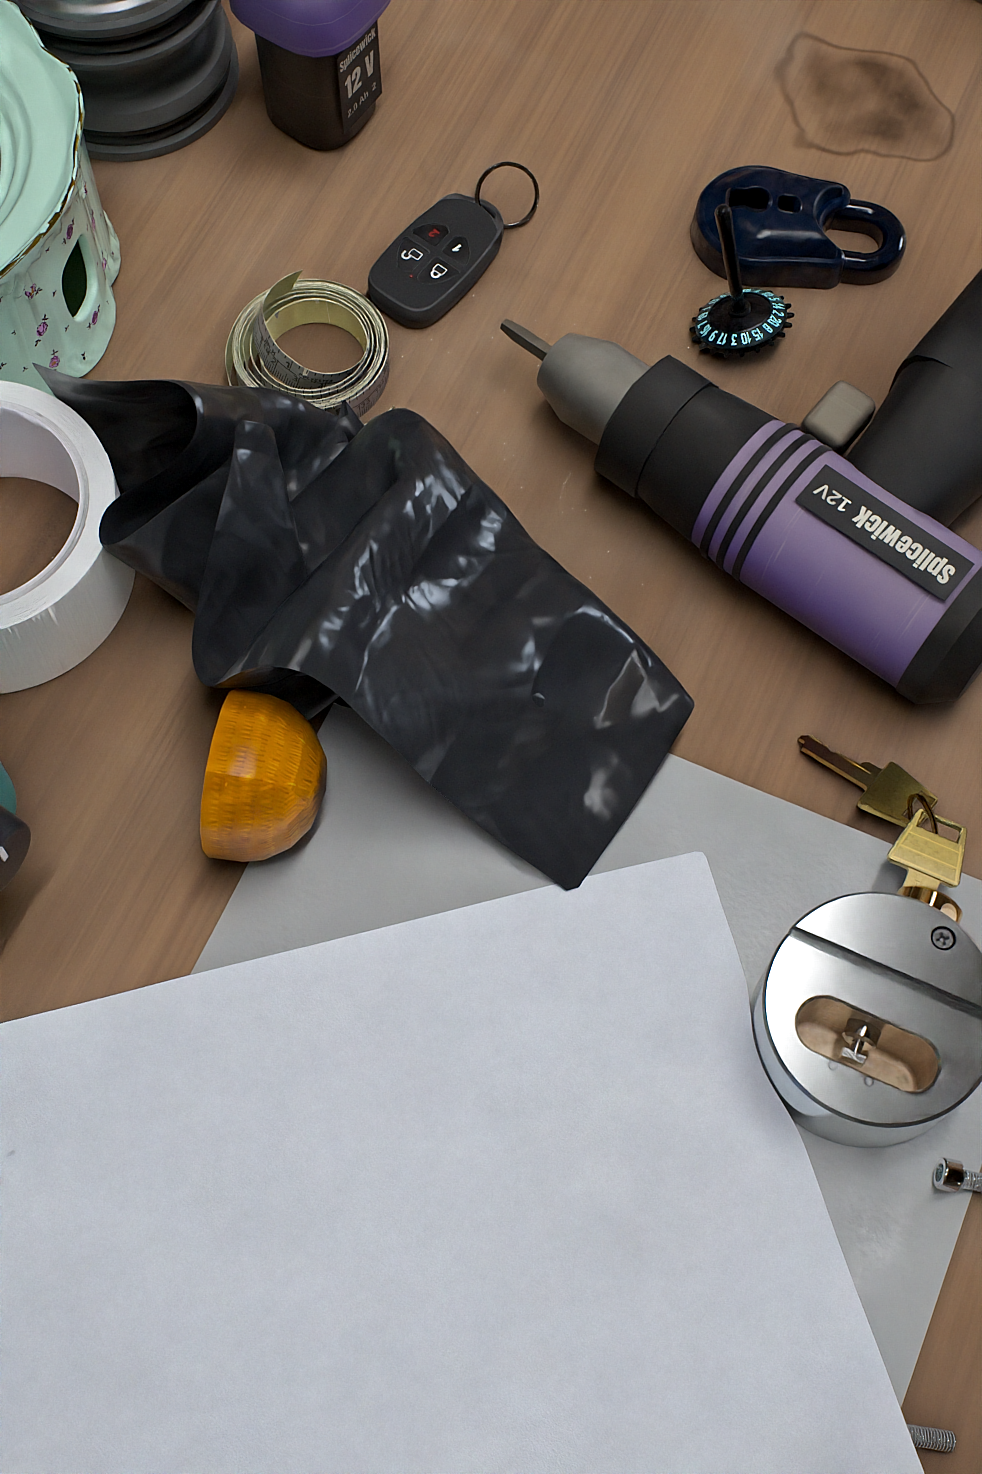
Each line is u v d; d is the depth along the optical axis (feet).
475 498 2.041
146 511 2.022
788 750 2.082
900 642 1.988
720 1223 1.864
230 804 1.872
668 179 2.404
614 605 2.152
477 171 2.404
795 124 2.445
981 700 2.111
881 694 2.112
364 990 1.957
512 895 2.002
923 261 2.359
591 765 2.006
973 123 2.451
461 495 2.025
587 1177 1.882
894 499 2.029
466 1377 1.802
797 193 2.311
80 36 2.198
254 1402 1.790
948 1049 1.830
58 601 1.974
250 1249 1.848
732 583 2.166
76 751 2.066
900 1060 1.917
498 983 1.962
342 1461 1.770
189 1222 1.857
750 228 2.292
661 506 2.099
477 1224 1.861
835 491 2.008
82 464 2.038
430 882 2.008
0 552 2.165
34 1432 1.774
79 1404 1.786
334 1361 1.806
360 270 2.337
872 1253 1.857
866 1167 1.892
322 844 2.022
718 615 2.149
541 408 2.259
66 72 2.103
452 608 1.972
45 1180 1.871
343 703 2.079
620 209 2.383
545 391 2.160
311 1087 1.914
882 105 2.460
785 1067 1.821
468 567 2.001
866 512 1.998
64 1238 1.846
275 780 1.880
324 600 1.867
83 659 2.106
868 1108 1.805
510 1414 1.789
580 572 2.169
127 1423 1.780
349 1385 1.798
